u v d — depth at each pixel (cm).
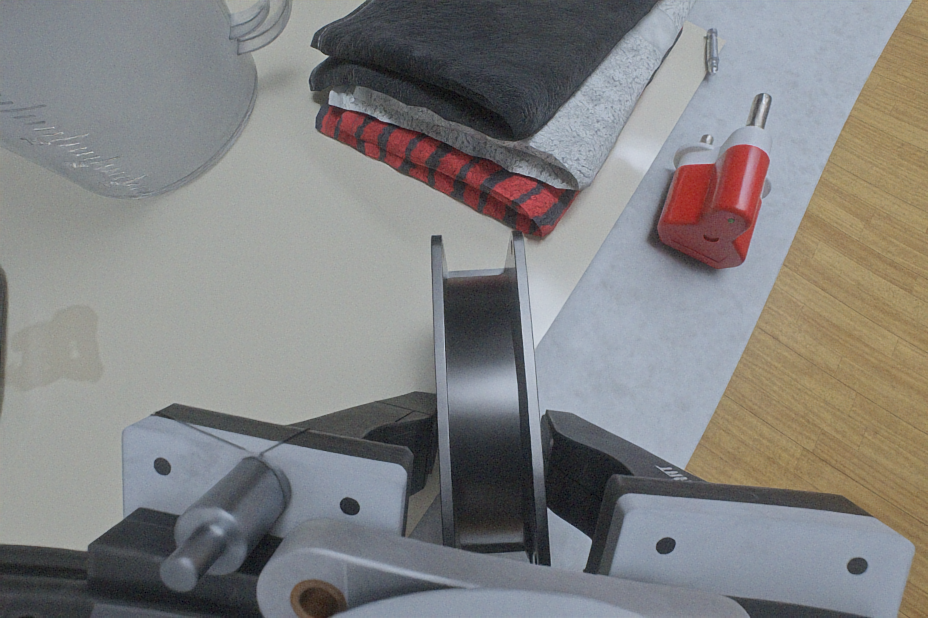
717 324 20.9
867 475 90.8
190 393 19.7
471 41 19.2
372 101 20.9
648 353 20.5
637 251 21.9
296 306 20.9
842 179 112.0
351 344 20.4
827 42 26.1
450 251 21.6
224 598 5.1
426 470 11.4
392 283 21.2
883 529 5.7
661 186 23.0
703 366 20.3
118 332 20.6
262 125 23.9
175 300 21.0
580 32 19.6
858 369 97.5
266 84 24.7
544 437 12.2
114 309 20.9
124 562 5.1
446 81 17.6
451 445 10.6
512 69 17.9
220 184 22.8
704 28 26.3
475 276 14.5
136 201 22.6
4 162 23.4
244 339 20.5
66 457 18.9
